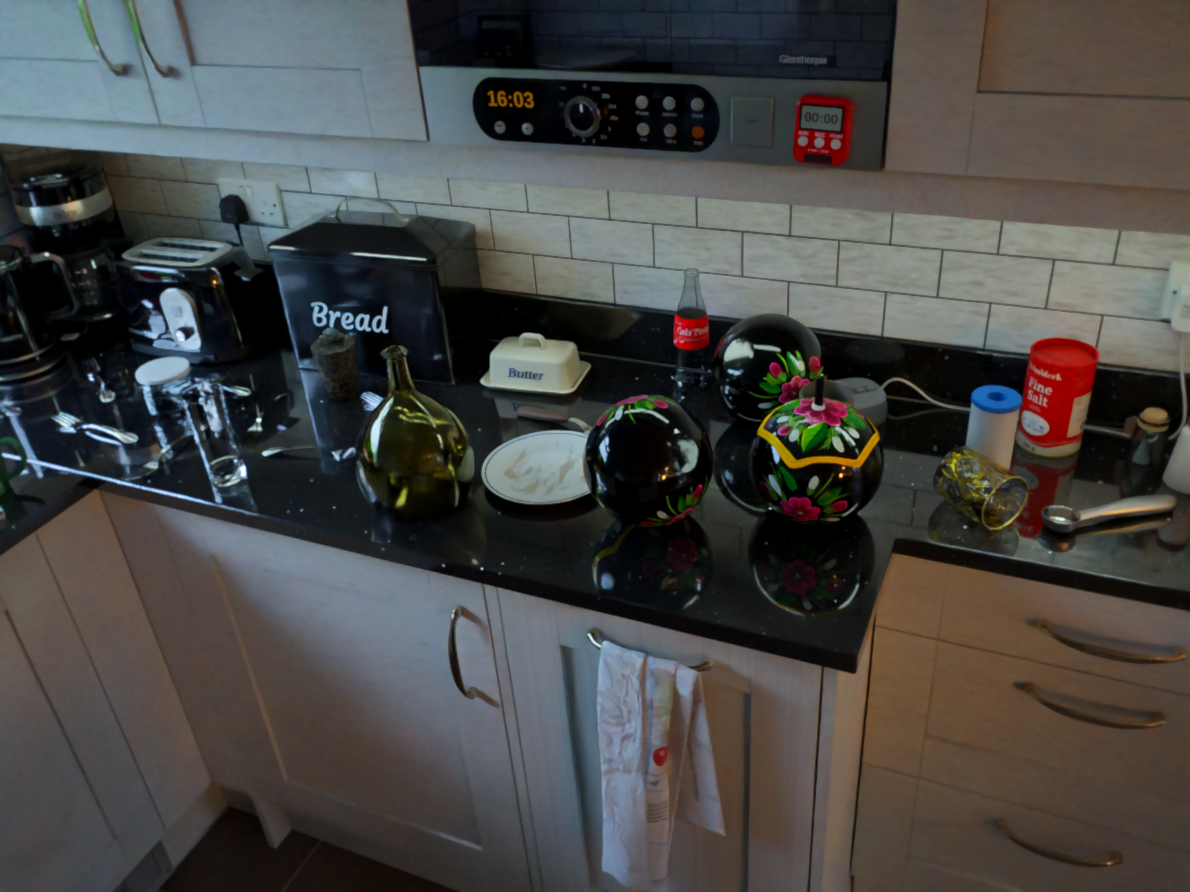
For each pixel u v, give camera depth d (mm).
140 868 2018
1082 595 1360
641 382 1808
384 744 1786
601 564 1392
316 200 1999
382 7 1335
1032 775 1549
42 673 1684
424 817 1856
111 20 1523
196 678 1916
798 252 1656
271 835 2121
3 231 2137
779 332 1558
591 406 1750
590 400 1767
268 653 1787
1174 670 1362
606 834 1535
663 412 1378
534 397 1789
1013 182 1156
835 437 1342
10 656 1633
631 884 1557
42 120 1716
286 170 1991
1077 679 1430
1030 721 1509
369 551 1482
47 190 1927
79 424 1811
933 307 1613
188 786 2042
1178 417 1537
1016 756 1553
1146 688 1393
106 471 1677
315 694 1793
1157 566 1315
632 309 1825
